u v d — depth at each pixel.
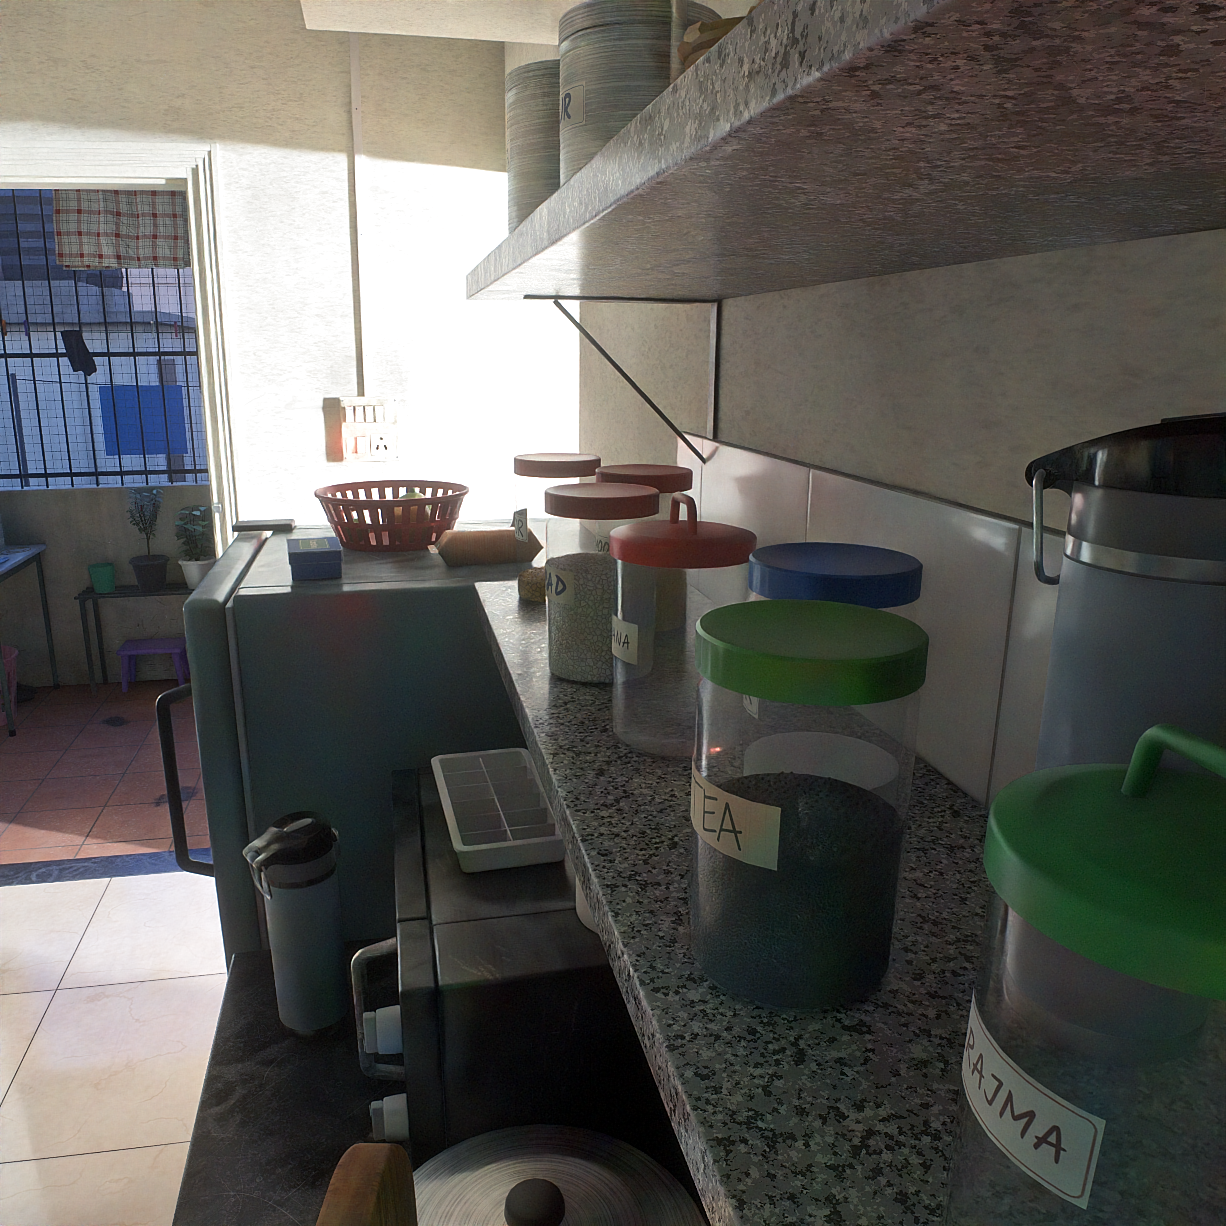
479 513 2.991
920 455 0.686
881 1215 0.313
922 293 0.670
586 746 0.701
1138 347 0.477
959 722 0.638
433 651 1.284
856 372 0.773
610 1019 0.829
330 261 2.708
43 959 2.595
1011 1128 0.250
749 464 0.986
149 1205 1.831
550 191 0.942
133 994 2.464
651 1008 0.418
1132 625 0.335
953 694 0.643
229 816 1.279
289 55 2.547
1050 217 0.407
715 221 0.447
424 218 2.735
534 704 0.784
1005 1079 0.251
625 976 0.459
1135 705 0.339
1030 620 0.560
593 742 0.708
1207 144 0.260
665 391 1.300
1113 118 0.238
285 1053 1.071
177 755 3.967
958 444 0.639
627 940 0.468
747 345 1.000
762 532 0.962
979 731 0.616
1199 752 0.240
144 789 3.649
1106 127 0.247
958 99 0.227
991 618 0.597
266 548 1.502
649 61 0.643
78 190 3.307
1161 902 0.214
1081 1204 0.235
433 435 2.899
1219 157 0.276
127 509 4.643
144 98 2.495
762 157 0.301
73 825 3.354
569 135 0.682
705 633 0.403
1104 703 0.347
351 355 2.787
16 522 4.541
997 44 0.185
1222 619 0.322
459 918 0.878
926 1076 0.377
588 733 0.725
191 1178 0.897
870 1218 0.312
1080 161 0.291
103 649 4.766
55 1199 1.832
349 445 2.822
